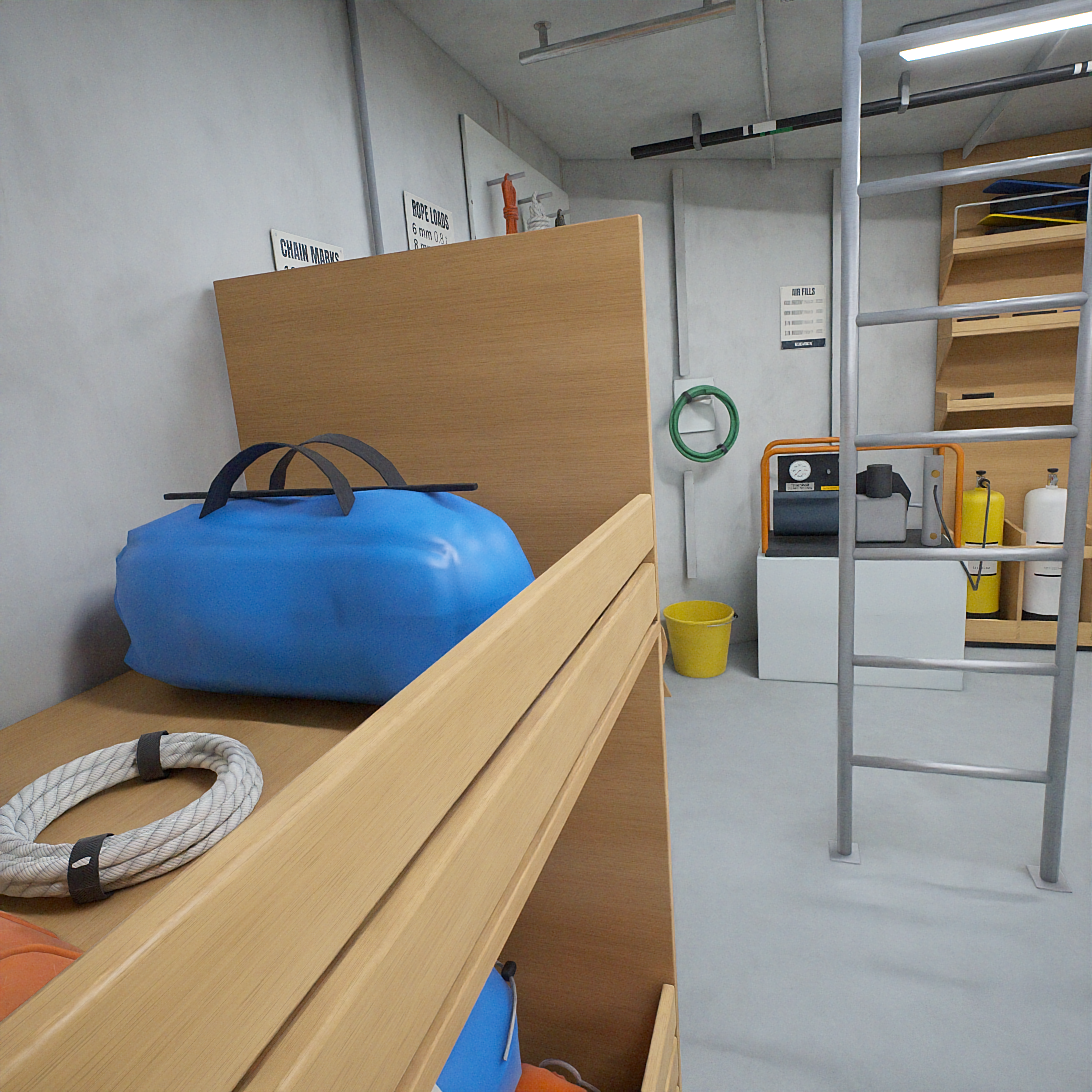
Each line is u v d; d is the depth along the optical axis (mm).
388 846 308
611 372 877
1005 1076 1212
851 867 1745
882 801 1997
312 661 682
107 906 465
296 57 1236
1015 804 1937
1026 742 2239
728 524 3136
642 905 1030
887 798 2008
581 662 603
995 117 2475
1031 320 2747
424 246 1650
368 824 294
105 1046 181
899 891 1653
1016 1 1744
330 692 691
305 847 256
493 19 1638
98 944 195
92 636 869
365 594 646
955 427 3172
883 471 2691
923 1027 1313
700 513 3093
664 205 2814
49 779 569
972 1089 1195
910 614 2613
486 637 416
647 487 894
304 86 1256
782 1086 1225
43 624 813
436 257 918
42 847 476
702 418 2999
